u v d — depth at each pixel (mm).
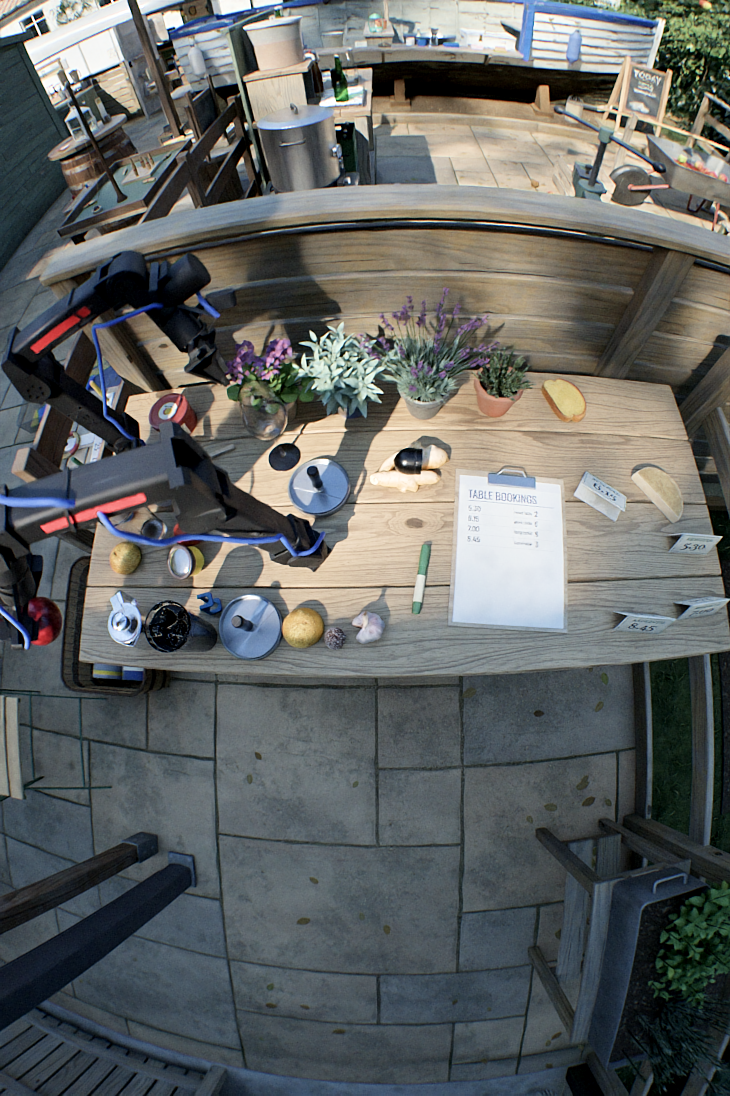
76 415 685
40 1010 1007
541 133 2886
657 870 813
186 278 533
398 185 632
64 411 662
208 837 1385
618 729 1443
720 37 1707
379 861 1348
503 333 990
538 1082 917
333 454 913
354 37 2683
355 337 1018
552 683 1513
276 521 647
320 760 1469
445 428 924
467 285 849
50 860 1326
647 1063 639
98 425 736
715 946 531
